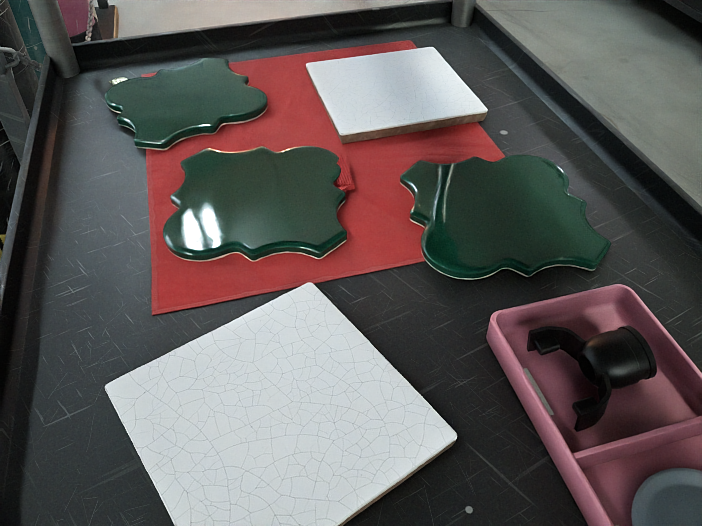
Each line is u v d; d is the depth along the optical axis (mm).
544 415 288
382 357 324
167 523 271
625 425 301
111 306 366
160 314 362
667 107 1509
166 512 275
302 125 512
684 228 409
